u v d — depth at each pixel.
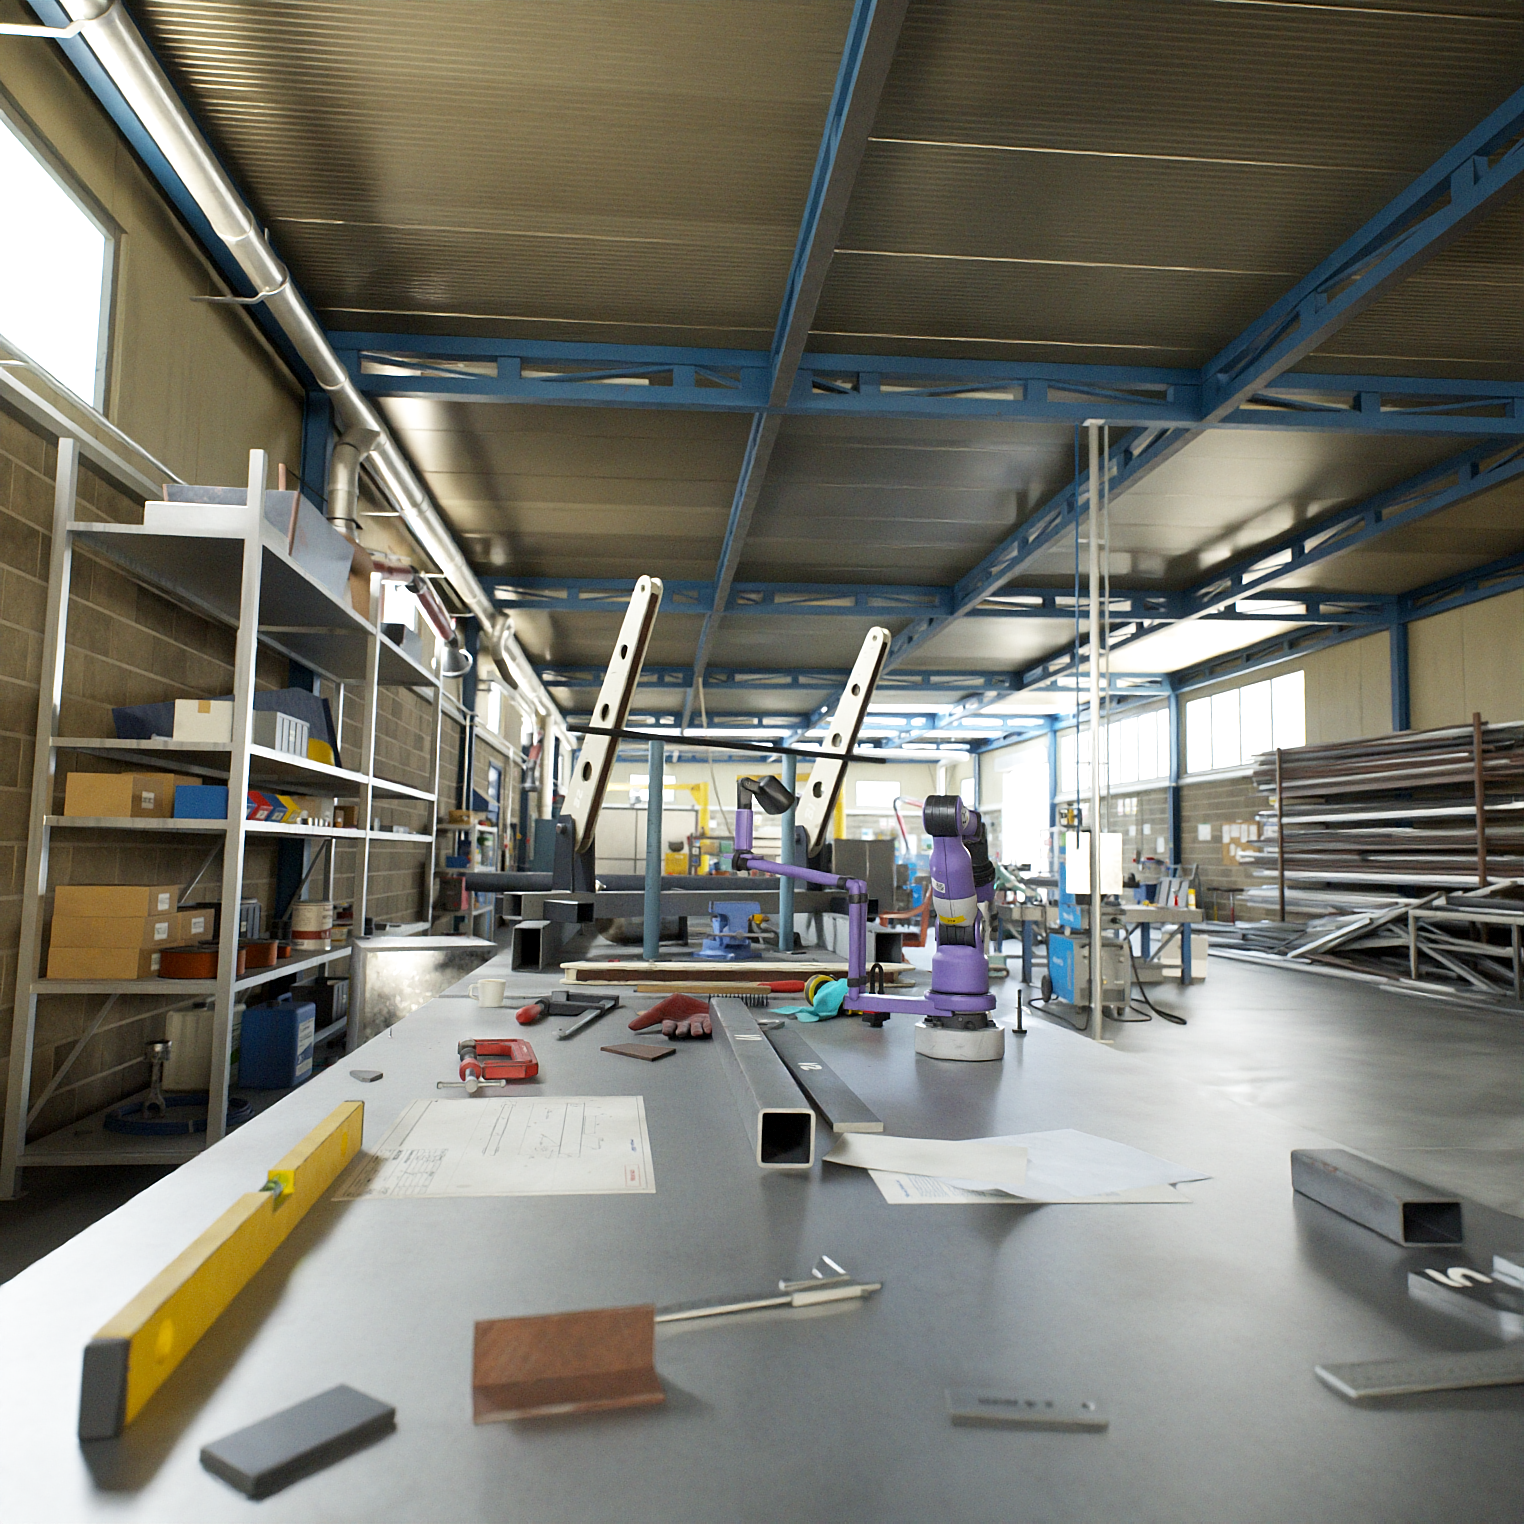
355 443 7.086
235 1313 0.762
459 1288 0.811
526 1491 0.557
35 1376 0.669
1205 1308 0.804
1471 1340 0.761
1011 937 17.439
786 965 2.818
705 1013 2.063
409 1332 0.736
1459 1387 0.692
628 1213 0.987
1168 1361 0.717
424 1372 0.681
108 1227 0.929
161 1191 1.028
